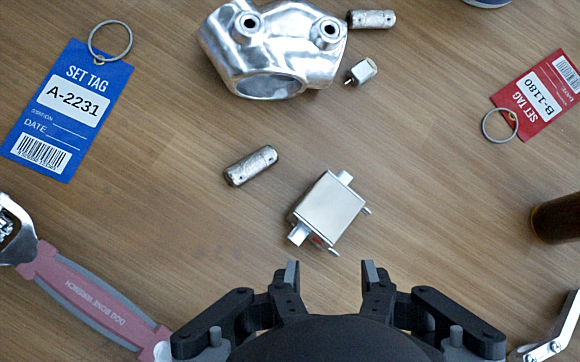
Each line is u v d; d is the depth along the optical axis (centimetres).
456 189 50.0
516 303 48.3
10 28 44.1
